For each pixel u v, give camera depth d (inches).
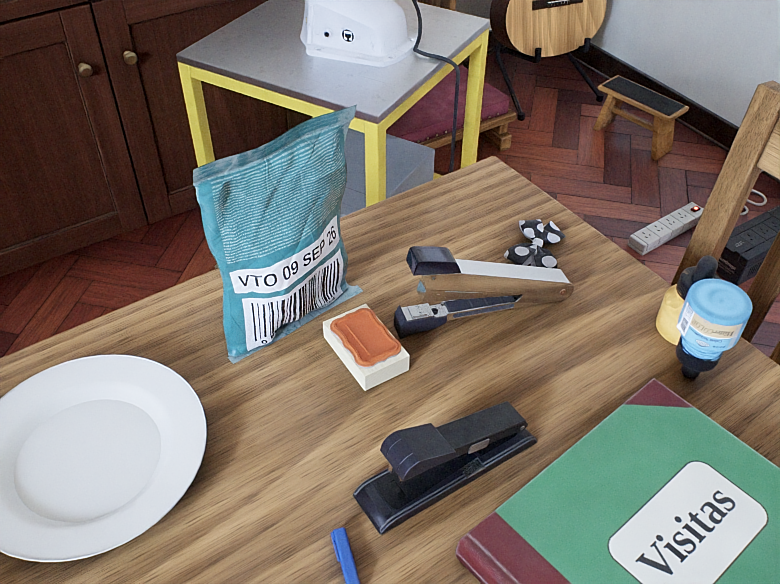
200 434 23.22
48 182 64.13
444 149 88.10
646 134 90.77
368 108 48.34
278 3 60.11
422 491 22.14
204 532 21.59
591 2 90.96
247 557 21.05
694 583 19.37
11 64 56.68
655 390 24.00
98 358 25.40
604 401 25.06
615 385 25.55
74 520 21.59
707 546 20.12
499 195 33.22
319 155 23.68
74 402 24.61
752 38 80.57
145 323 27.56
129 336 27.09
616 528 20.52
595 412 24.73
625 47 96.51
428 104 82.59
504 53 95.52
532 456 23.51
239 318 25.76
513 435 23.46
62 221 67.09
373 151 49.68
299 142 23.13
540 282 27.25
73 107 61.41
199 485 22.71
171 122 67.16
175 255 74.45
